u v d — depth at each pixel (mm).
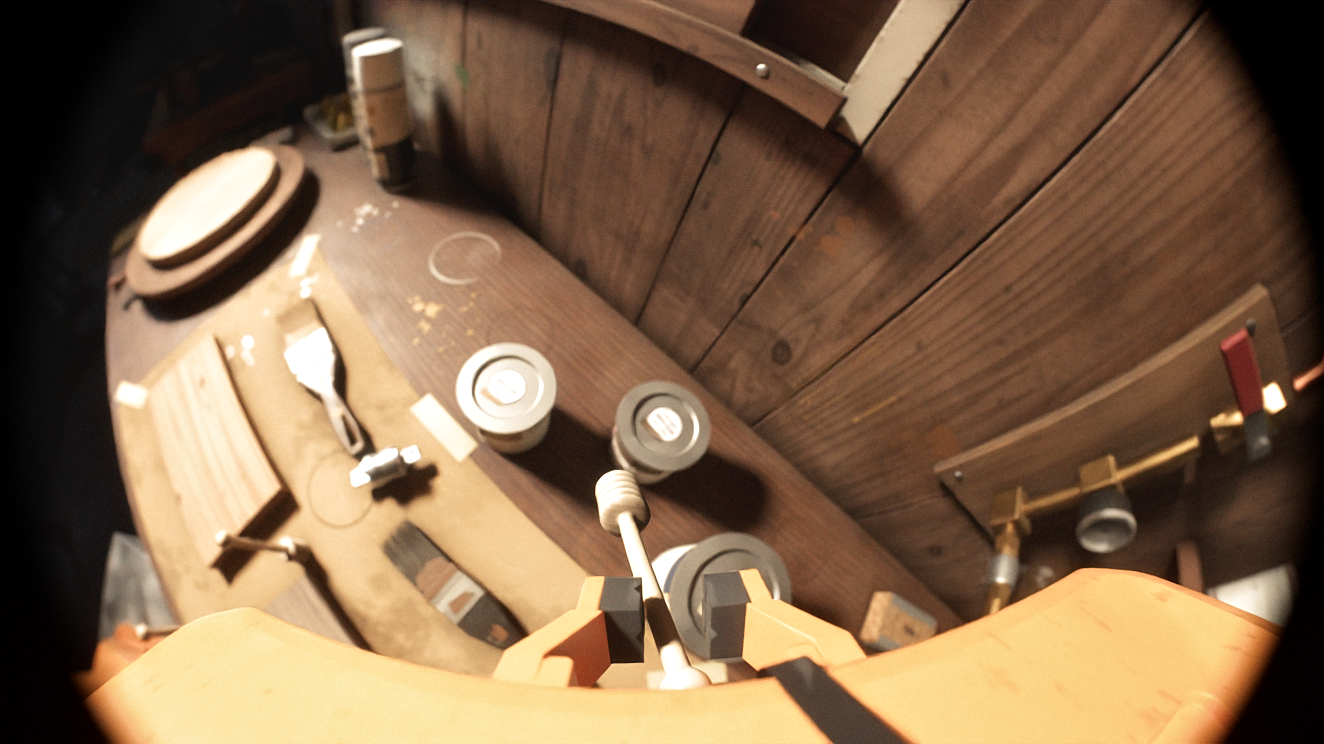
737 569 242
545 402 281
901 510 357
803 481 405
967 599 363
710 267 328
